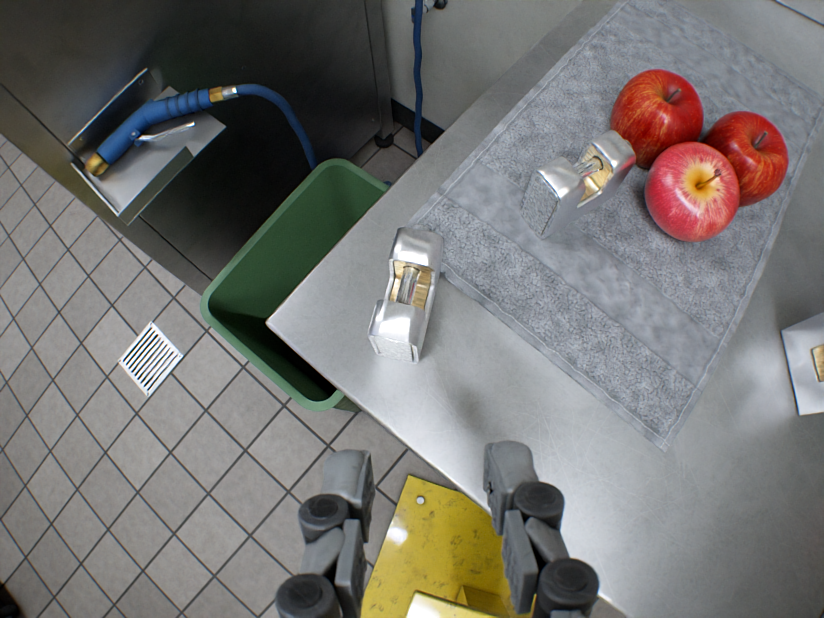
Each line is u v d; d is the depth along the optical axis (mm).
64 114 554
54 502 1161
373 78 1135
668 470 298
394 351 304
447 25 963
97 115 600
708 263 337
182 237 954
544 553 96
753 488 288
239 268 858
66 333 1316
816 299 327
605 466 303
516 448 130
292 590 88
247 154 957
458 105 1189
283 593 88
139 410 1235
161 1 561
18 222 1458
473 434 314
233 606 1072
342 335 339
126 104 632
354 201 1003
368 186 894
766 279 335
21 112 494
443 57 1066
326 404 763
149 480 1177
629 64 399
